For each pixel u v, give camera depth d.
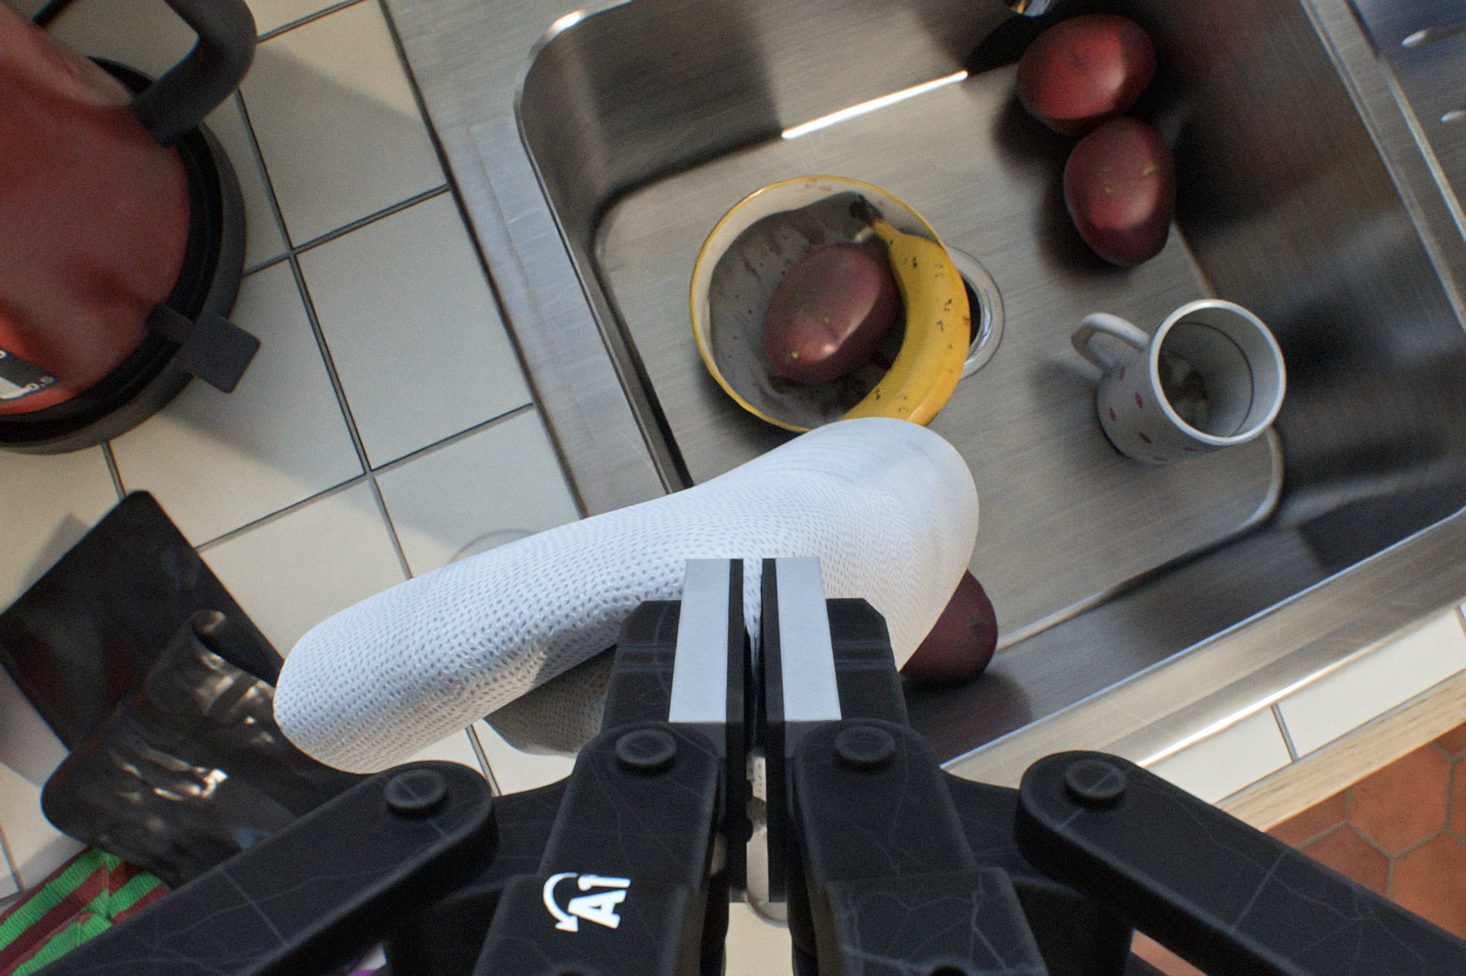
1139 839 0.082
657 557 0.144
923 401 0.573
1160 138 0.642
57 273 0.364
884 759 0.091
